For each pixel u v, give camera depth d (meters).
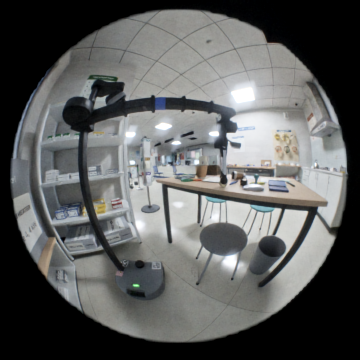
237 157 2.840
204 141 7.488
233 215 1.365
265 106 1.634
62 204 0.496
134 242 0.872
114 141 0.778
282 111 1.286
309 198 0.117
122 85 0.316
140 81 1.245
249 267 0.404
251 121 2.221
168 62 0.845
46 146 0.224
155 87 1.544
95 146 0.775
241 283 0.289
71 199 0.599
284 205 0.224
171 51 0.588
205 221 1.323
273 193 0.271
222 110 0.304
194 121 3.692
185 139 6.835
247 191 0.352
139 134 4.878
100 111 0.229
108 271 0.389
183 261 0.649
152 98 0.252
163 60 0.784
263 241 0.466
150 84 1.411
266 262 0.273
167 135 5.646
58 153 0.450
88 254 0.466
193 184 0.574
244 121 2.399
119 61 0.547
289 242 0.389
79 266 0.258
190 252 0.761
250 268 0.384
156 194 2.823
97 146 0.796
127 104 0.247
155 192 3.041
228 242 0.395
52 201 0.384
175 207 1.898
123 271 0.370
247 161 2.601
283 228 0.644
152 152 7.066
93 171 0.624
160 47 0.478
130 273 0.368
